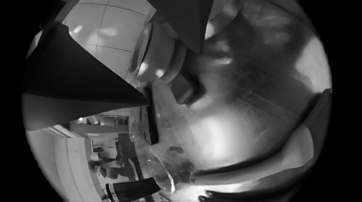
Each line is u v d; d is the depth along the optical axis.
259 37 0.060
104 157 1.122
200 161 0.111
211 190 0.083
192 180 0.102
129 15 0.241
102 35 0.259
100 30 0.235
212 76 0.112
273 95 0.055
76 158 1.007
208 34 0.078
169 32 0.121
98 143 1.703
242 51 0.079
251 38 0.068
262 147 0.055
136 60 0.199
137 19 0.270
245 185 0.051
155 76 0.155
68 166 0.654
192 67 0.140
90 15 0.151
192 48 0.062
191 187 0.113
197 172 0.111
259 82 0.067
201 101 0.123
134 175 0.923
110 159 1.219
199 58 0.130
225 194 0.064
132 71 0.171
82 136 1.345
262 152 0.053
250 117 0.072
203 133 0.115
